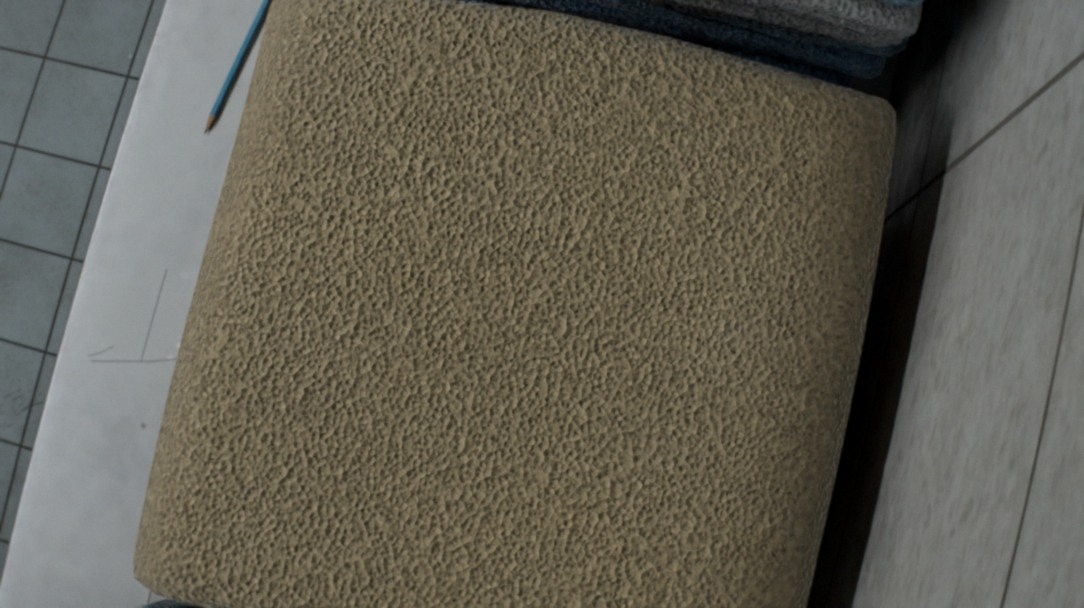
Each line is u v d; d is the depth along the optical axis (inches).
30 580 48.29
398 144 19.19
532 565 18.51
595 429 18.83
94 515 48.63
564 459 18.76
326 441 18.80
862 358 22.68
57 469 48.83
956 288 17.71
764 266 19.14
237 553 18.59
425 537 18.60
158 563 18.68
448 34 19.43
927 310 19.01
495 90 19.31
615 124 19.28
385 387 18.88
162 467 19.00
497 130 19.23
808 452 18.71
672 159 19.25
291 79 19.43
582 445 18.79
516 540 18.57
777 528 18.55
